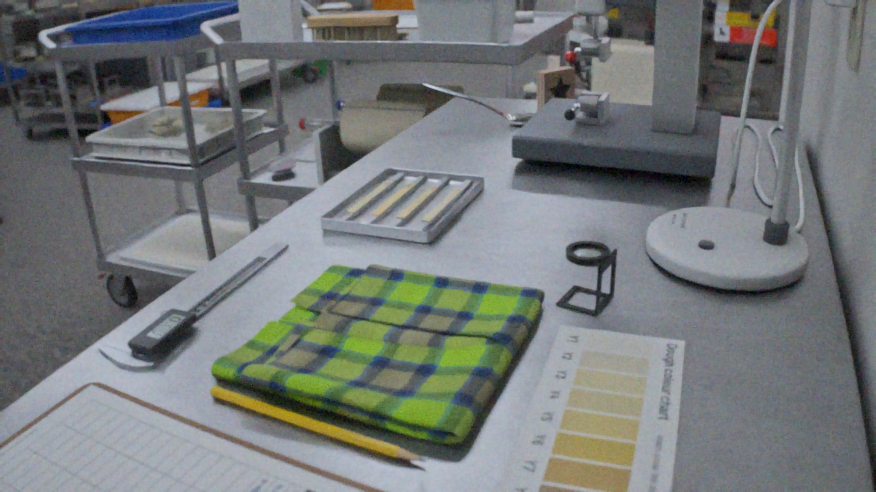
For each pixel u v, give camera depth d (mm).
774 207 629
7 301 2349
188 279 676
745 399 470
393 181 867
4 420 479
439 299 603
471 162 947
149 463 433
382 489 416
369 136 1649
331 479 420
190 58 4869
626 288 621
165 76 4499
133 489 411
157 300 640
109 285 2261
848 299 630
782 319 559
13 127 4809
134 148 1982
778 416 450
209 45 1811
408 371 510
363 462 438
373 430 466
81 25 1867
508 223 761
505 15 1422
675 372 501
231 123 2112
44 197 3336
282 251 723
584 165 918
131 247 2249
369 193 834
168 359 550
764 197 783
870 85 618
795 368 497
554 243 711
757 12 3356
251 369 489
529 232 737
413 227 757
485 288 610
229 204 3085
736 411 459
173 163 1951
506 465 427
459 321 568
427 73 5379
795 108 583
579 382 498
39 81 6279
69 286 2437
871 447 462
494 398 491
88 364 546
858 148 658
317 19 1512
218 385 517
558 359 526
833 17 873
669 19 843
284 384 477
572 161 895
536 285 635
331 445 454
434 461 436
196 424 471
